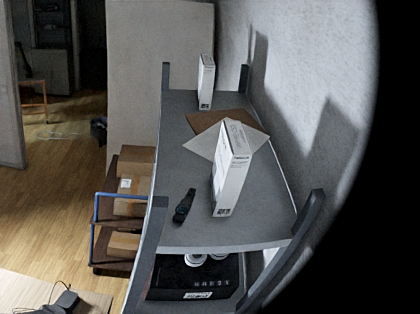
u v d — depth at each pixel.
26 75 4.593
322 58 0.499
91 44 8.613
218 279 0.605
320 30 0.509
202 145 0.866
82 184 3.206
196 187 0.688
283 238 0.412
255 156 0.741
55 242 2.397
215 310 0.545
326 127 0.444
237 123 0.628
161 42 2.250
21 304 1.171
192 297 0.614
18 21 5.882
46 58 5.454
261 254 0.607
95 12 8.320
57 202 2.952
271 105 0.860
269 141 0.829
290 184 0.579
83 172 3.422
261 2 0.999
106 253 2.000
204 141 0.882
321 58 0.504
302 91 0.610
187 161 0.808
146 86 2.462
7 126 3.474
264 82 0.961
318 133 0.480
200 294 0.601
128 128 2.726
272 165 0.674
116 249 1.928
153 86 2.400
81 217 2.693
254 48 1.114
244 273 0.673
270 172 0.648
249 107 1.042
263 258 0.579
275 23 0.850
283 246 0.410
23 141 3.521
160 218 0.505
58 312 1.005
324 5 0.479
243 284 0.599
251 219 0.514
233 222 0.528
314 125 0.510
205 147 0.853
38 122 4.753
